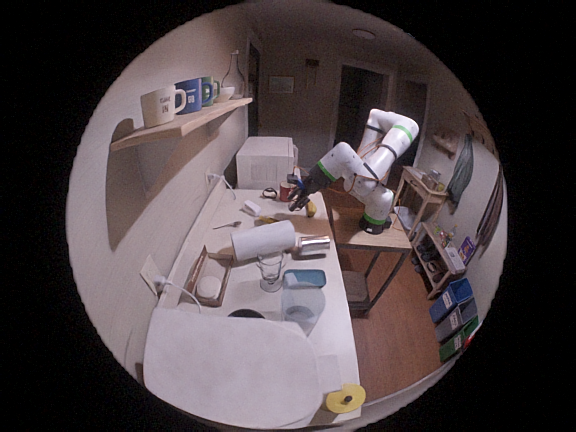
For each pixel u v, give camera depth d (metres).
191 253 0.709
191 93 0.391
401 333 1.271
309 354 0.220
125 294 0.337
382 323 1.375
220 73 0.855
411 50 1.180
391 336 1.264
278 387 0.179
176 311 0.252
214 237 0.843
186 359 0.192
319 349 0.488
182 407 0.114
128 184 0.368
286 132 3.007
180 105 0.400
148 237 0.472
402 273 1.802
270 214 0.996
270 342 0.233
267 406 0.154
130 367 0.219
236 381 0.181
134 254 0.400
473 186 1.206
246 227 0.908
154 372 0.154
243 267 0.725
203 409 0.128
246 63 1.335
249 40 1.179
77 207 0.180
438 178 1.715
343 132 4.823
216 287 0.603
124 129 0.305
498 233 0.791
